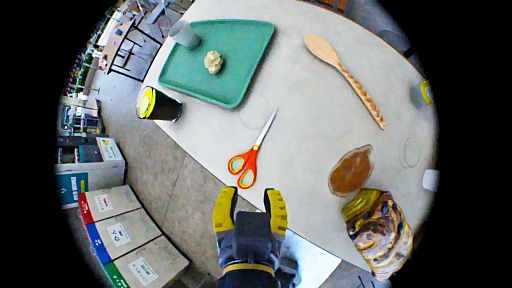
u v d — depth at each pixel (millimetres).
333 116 268
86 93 3627
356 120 250
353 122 253
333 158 270
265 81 315
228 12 349
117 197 1262
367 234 134
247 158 322
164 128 419
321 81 274
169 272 956
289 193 300
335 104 266
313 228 280
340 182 263
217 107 354
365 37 220
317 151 281
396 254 102
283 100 303
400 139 206
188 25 296
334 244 261
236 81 334
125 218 1131
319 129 279
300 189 293
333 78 264
